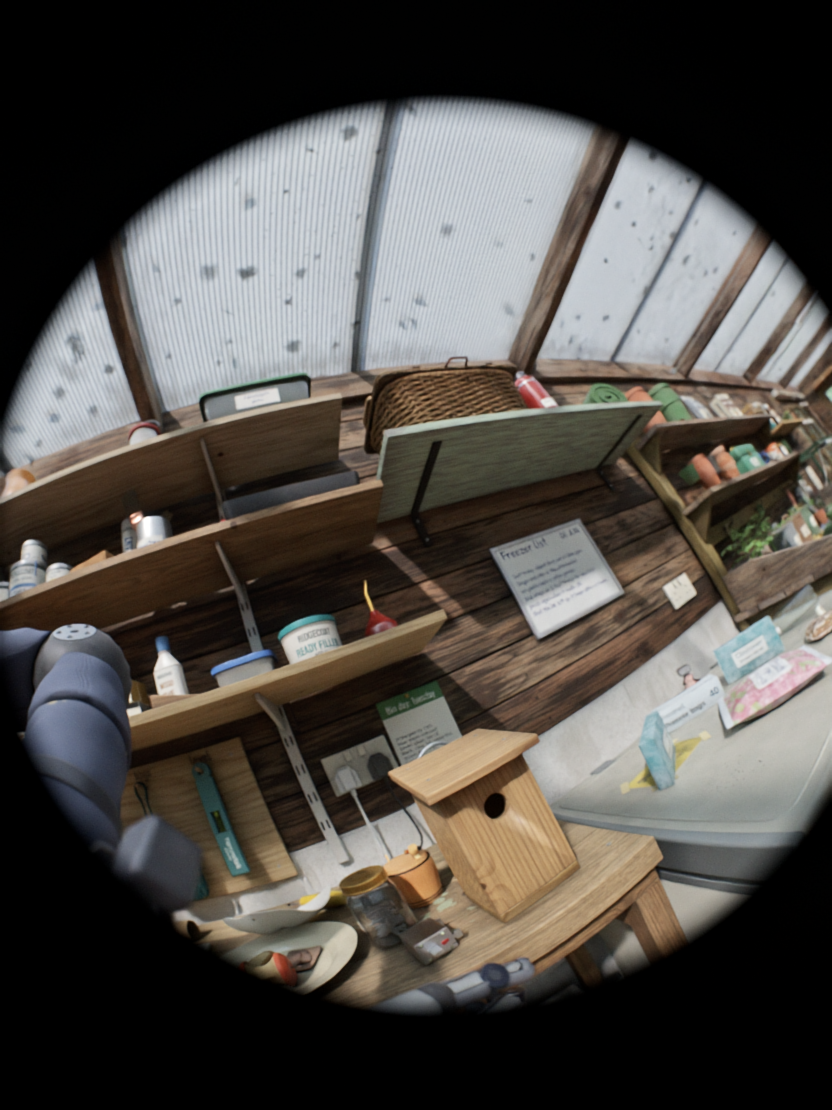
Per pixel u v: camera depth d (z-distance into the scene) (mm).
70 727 137
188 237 630
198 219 604
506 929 290
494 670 921
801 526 1294
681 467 1558
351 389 1220
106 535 815
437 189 805
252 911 528
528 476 1183
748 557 1353
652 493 1398
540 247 1101
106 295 553
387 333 1204
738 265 1394
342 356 1204
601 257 1213
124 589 637
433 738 809
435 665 895
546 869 347
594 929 289
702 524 1249
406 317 1179
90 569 546
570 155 781
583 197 884
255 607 850
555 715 899
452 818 355
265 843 603
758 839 242
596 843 398
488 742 444
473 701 873
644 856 326
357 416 1207
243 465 920
